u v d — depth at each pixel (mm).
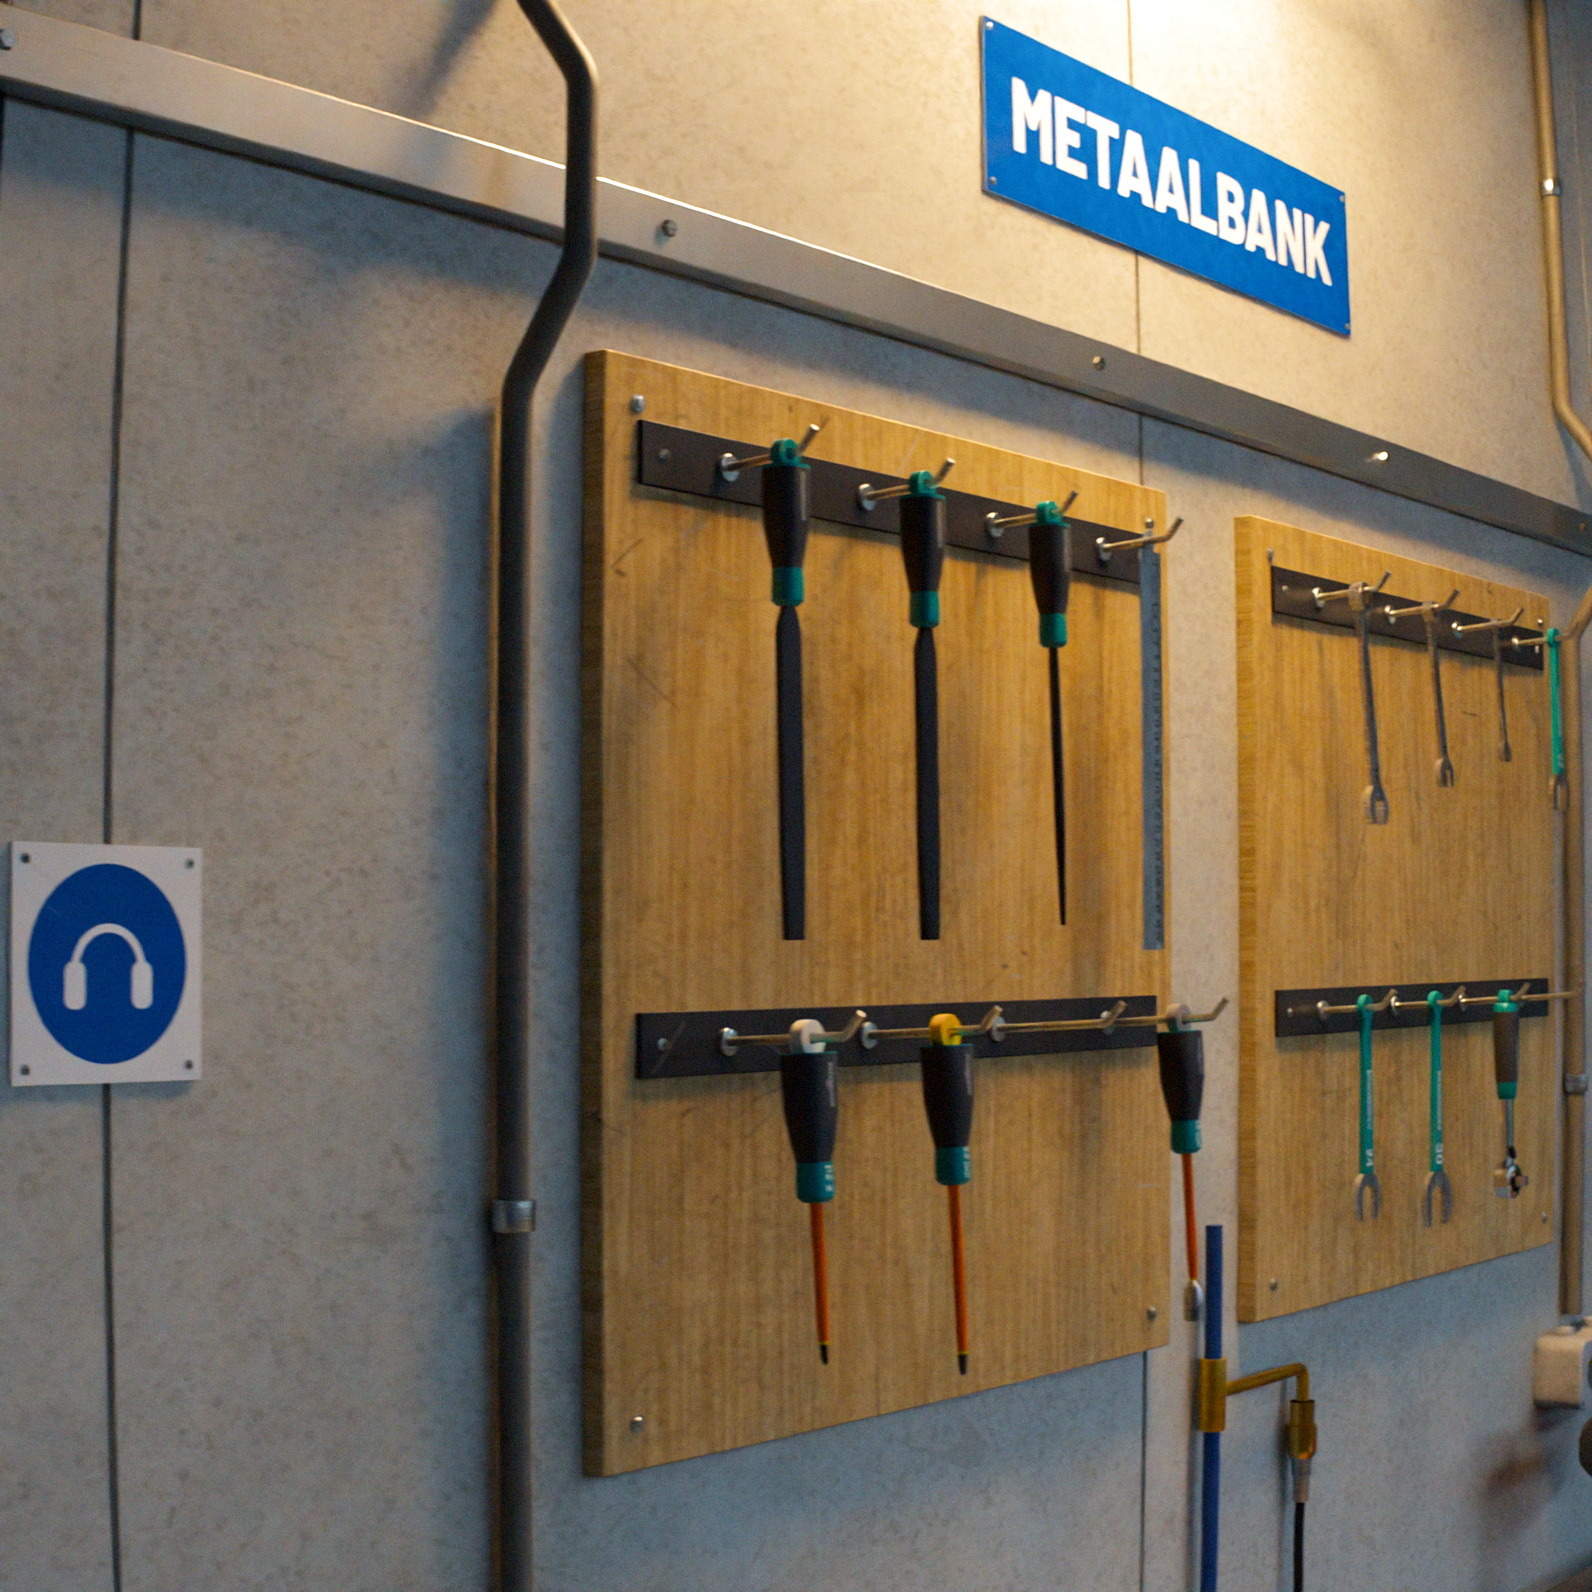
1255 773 2193
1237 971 2193
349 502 1443
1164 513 2091
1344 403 2392
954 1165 1695
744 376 1715
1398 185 2513
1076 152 2039
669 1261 1600
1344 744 2323
